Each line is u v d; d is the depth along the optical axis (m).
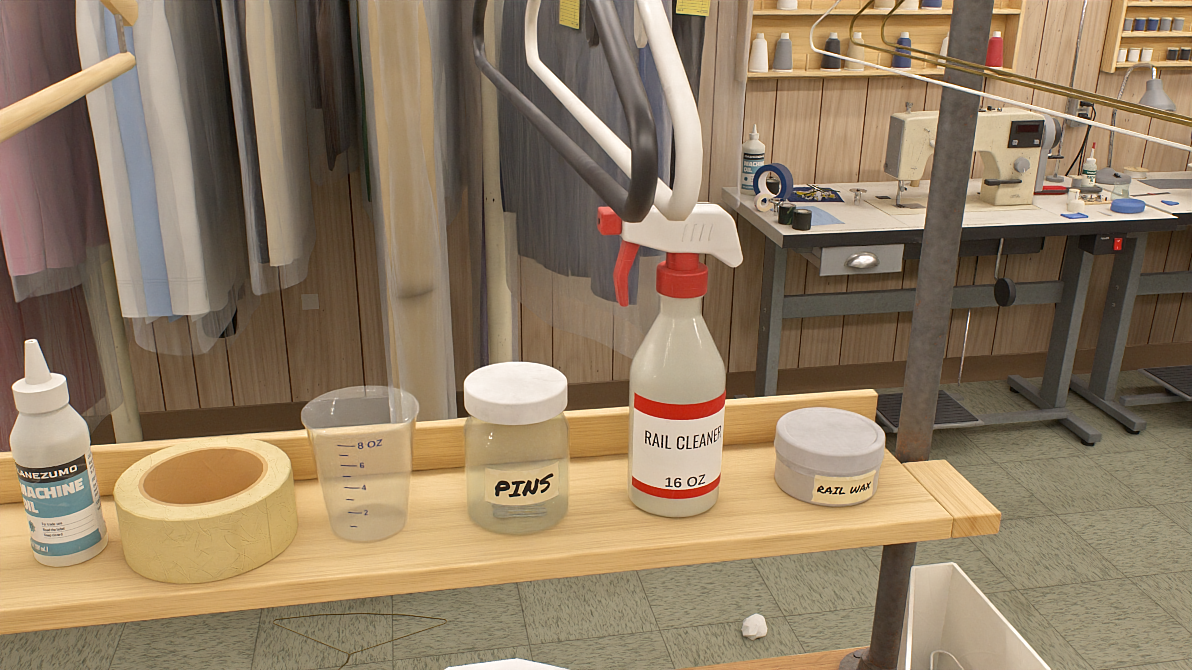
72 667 2.264
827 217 2.943
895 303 3.255
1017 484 3.060
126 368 2.428
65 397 0.653
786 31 3.164
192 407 3.248
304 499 0.757
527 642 2.360
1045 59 3.370
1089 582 2.601
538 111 0.475
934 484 0.787
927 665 0.858
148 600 0.647
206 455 0.728
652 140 0.299
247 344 3.209
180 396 3.228
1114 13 3.334
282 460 0.712
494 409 0.681
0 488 0.741
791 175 3.046
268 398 3.285
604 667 2.283
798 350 3.583
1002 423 3.440
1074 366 3.820
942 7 3.230
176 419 3.248
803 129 3.300
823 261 2.833
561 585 2.566
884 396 3.341
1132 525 2.855
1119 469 3.153
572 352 3.425
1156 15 3.375
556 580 2.585
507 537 0.713
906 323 3.625
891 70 0.633
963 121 0.729
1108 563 2.681
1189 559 2.702
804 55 3.202
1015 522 2.863
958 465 3.166
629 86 0.307
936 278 0.772
